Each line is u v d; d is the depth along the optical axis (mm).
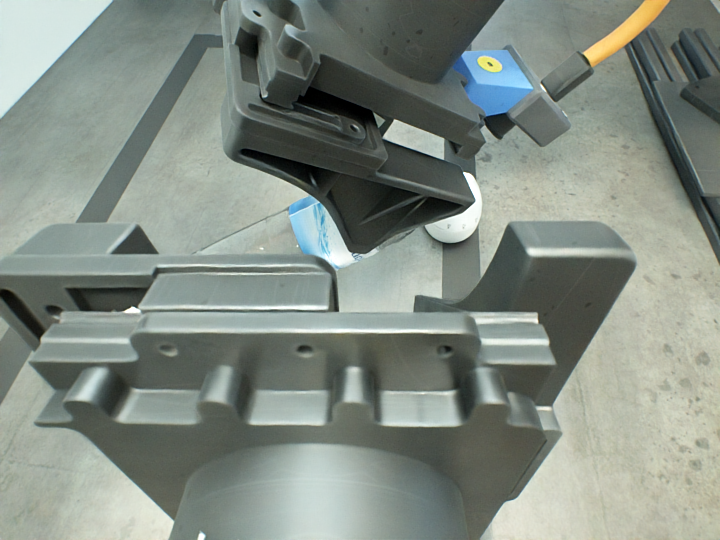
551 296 72
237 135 104
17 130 569
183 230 450
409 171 140
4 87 589
